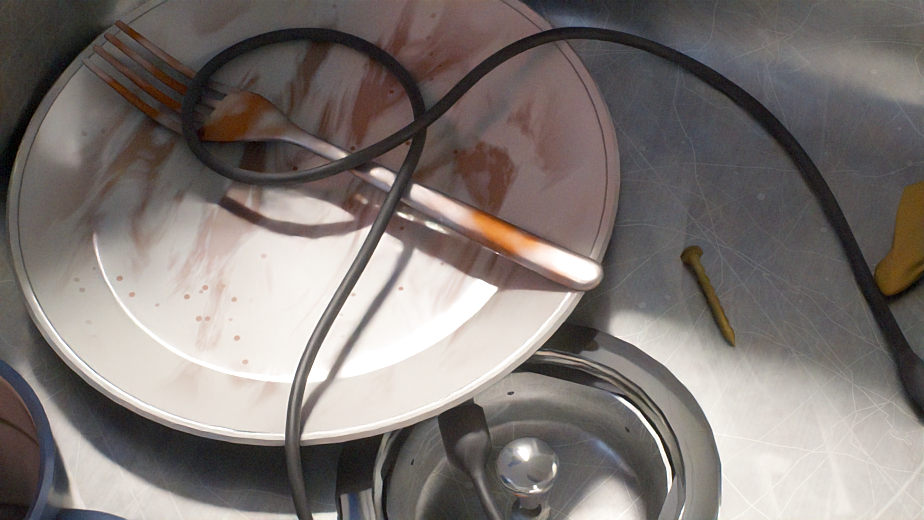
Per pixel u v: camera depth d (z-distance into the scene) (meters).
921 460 0.582
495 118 0.655
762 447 0.588
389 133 0.655
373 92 0.665
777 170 0.645
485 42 0.669
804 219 0.633
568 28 0.657
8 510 0.583
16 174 0.642
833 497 0.577
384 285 0.621
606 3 0.673
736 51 0.664
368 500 0.586
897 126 0.650
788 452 0.587
